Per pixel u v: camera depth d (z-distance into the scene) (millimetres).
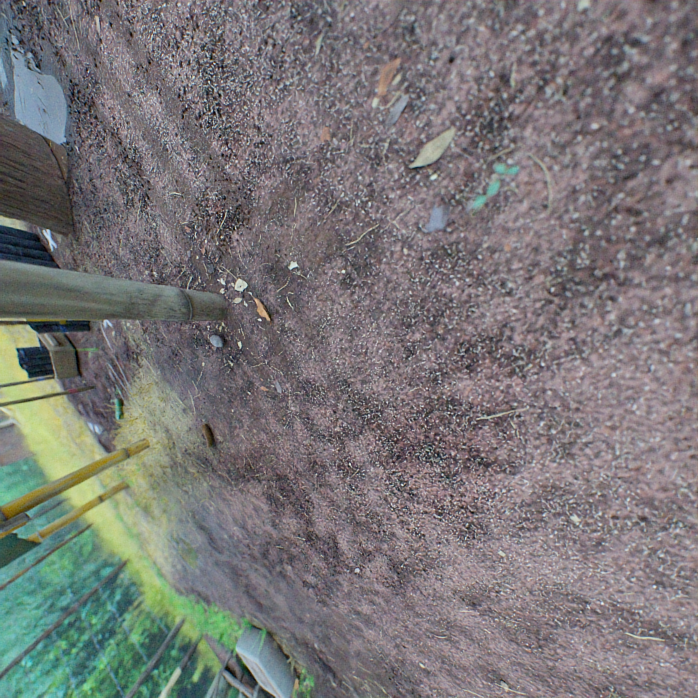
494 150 243
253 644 1273
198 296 466
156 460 1233
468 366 325
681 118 185
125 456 1083
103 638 3257
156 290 383
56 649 3181
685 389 232
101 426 1607
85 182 653
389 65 260
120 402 1159
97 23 443
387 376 391
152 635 3029
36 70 595
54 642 3252
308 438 552
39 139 677
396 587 576
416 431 401
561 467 310
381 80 268
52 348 1173
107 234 689
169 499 1374
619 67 192
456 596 482
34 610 3736
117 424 1371
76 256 851
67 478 899
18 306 243
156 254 603
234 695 1866
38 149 667
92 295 297
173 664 2879
